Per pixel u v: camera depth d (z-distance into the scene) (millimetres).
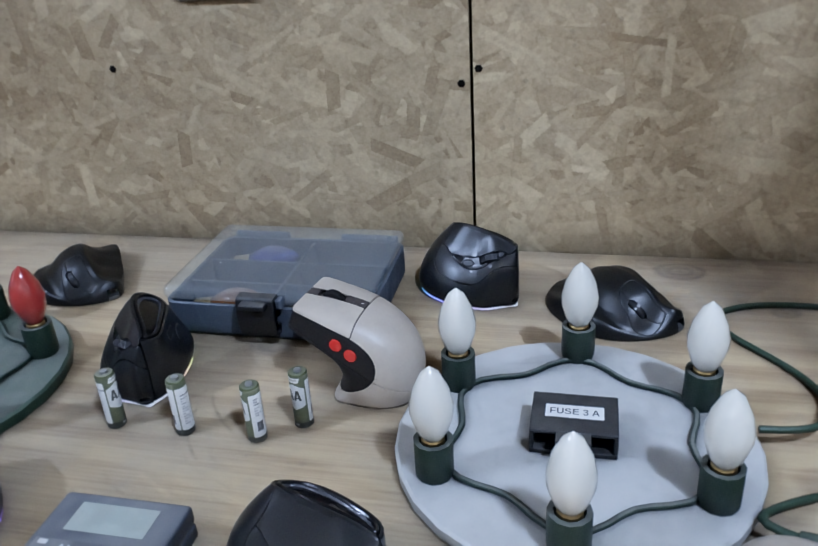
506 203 846
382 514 520
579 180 817
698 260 819
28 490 561
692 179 791
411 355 608
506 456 546
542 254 853
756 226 798
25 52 889
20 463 589
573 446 427
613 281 706
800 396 605
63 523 493
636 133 782
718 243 815
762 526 491
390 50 798
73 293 809
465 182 845
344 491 541
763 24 713
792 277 774
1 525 531
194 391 660
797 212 783
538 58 770
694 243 820
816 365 640
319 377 667
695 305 737
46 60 888
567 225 842
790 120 745
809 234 790
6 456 597
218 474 565
